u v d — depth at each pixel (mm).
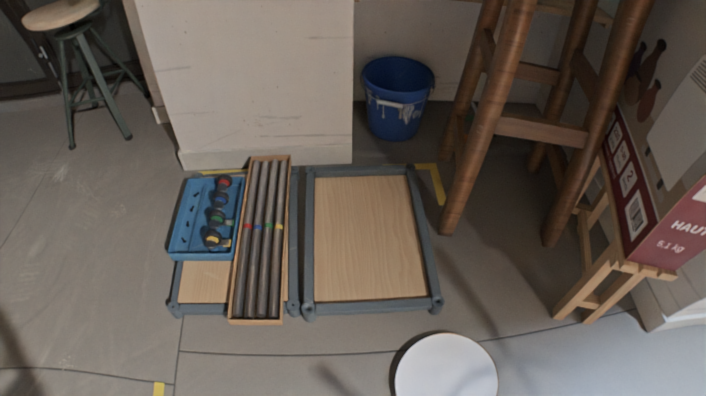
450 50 1474
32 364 832
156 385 837
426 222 1216
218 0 910
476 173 987
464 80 1115
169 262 1099
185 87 1109
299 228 1197
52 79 1627
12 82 1615
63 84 1288
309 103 1195
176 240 1086
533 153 1316
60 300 973
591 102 824
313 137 1302
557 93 1073
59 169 1376
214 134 1261
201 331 956
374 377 888
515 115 871
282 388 864
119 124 1440
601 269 765
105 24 1480
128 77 1707
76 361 850
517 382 858
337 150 1337
